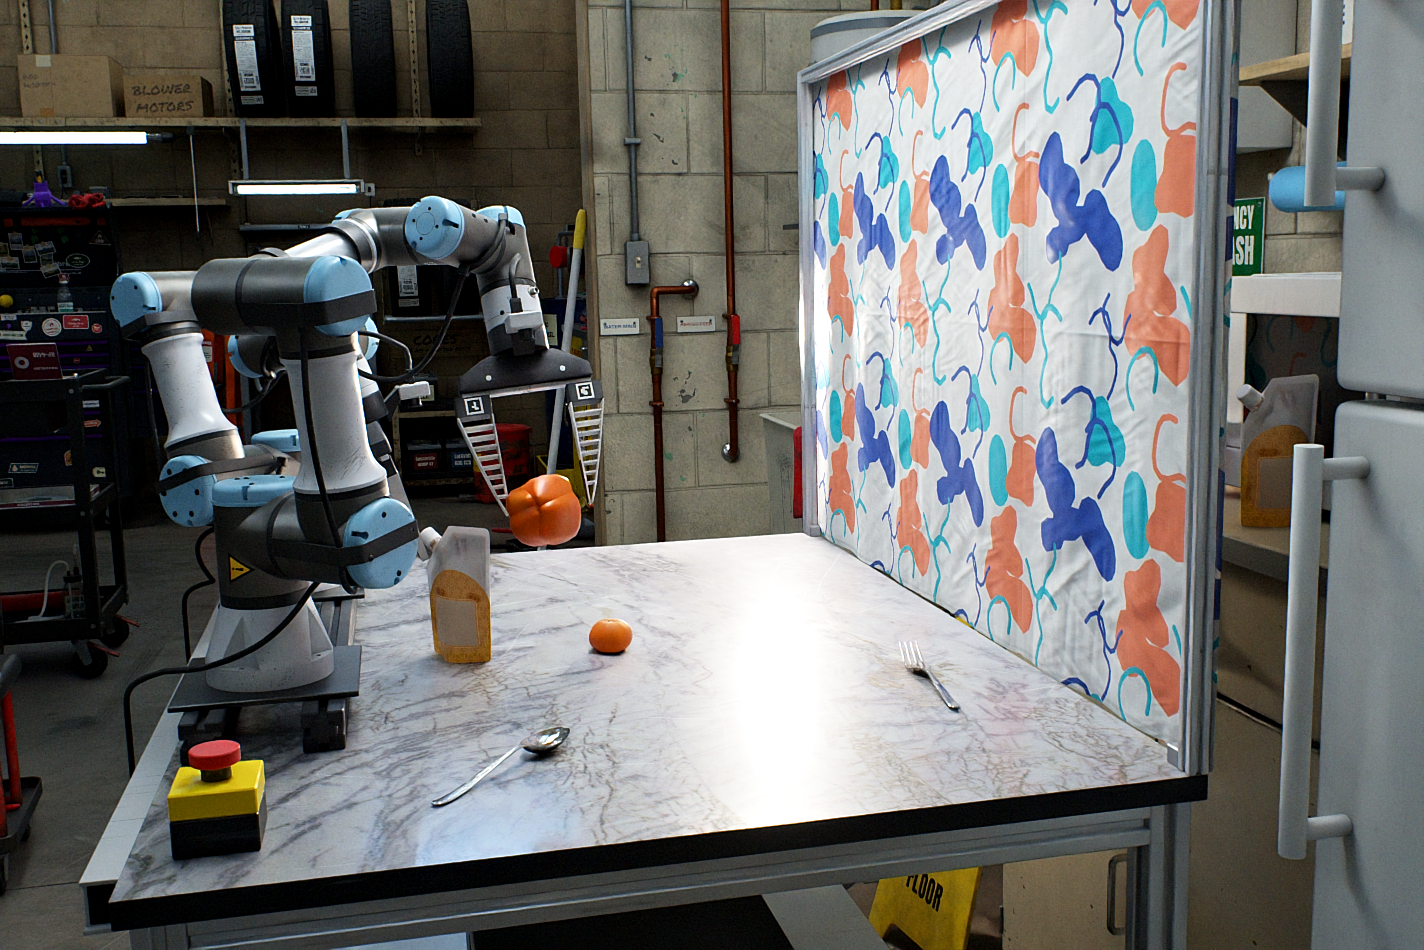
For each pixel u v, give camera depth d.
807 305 2.332
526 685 1.566
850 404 2.206
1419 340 1.048
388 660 1.679
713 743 1.364
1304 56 1.888
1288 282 1.580
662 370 3.581
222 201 7.020
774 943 1.533
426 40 7.321
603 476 3.632
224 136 7.257
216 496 1.411
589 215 3.536
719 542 2.339
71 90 6.660
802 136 2.285
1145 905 1.277
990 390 1.675
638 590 2.009
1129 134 1.340
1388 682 1.102
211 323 1.355
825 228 2.272
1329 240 2.164
